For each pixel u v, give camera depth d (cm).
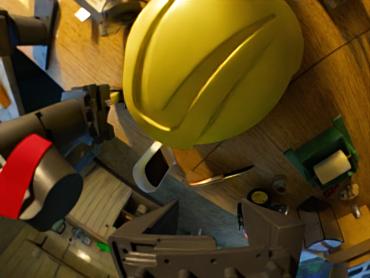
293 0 12.4
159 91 8.6
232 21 6.2
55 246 73.6
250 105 11.6
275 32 7.7
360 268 267.1
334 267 43.6
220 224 223.4
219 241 271.4
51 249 67.5
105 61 16.7
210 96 9.3
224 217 208.5
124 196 147.7
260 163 34.4
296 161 32.6
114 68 18.3
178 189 170.7
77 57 13.6
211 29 6.3
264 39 7.6
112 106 23.8
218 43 6.9
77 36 10.5
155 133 12.7
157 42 6.3
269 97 12.0
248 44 7.4
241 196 42.5
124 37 14.5
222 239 263.8
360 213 42.5
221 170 36.1
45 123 5.8
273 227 8.7
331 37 15.8
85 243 103.1
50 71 12.6
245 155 33.0
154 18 5.3
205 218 213.3
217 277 5.6
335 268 44.2
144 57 7.1
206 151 32.5
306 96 23.6
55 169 5.8
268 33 7.5
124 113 25.4
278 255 6.5
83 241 102.2
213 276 5.6
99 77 18.6
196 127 11.5
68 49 11.4
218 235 252.2
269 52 8.5
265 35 7.5
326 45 16.9
